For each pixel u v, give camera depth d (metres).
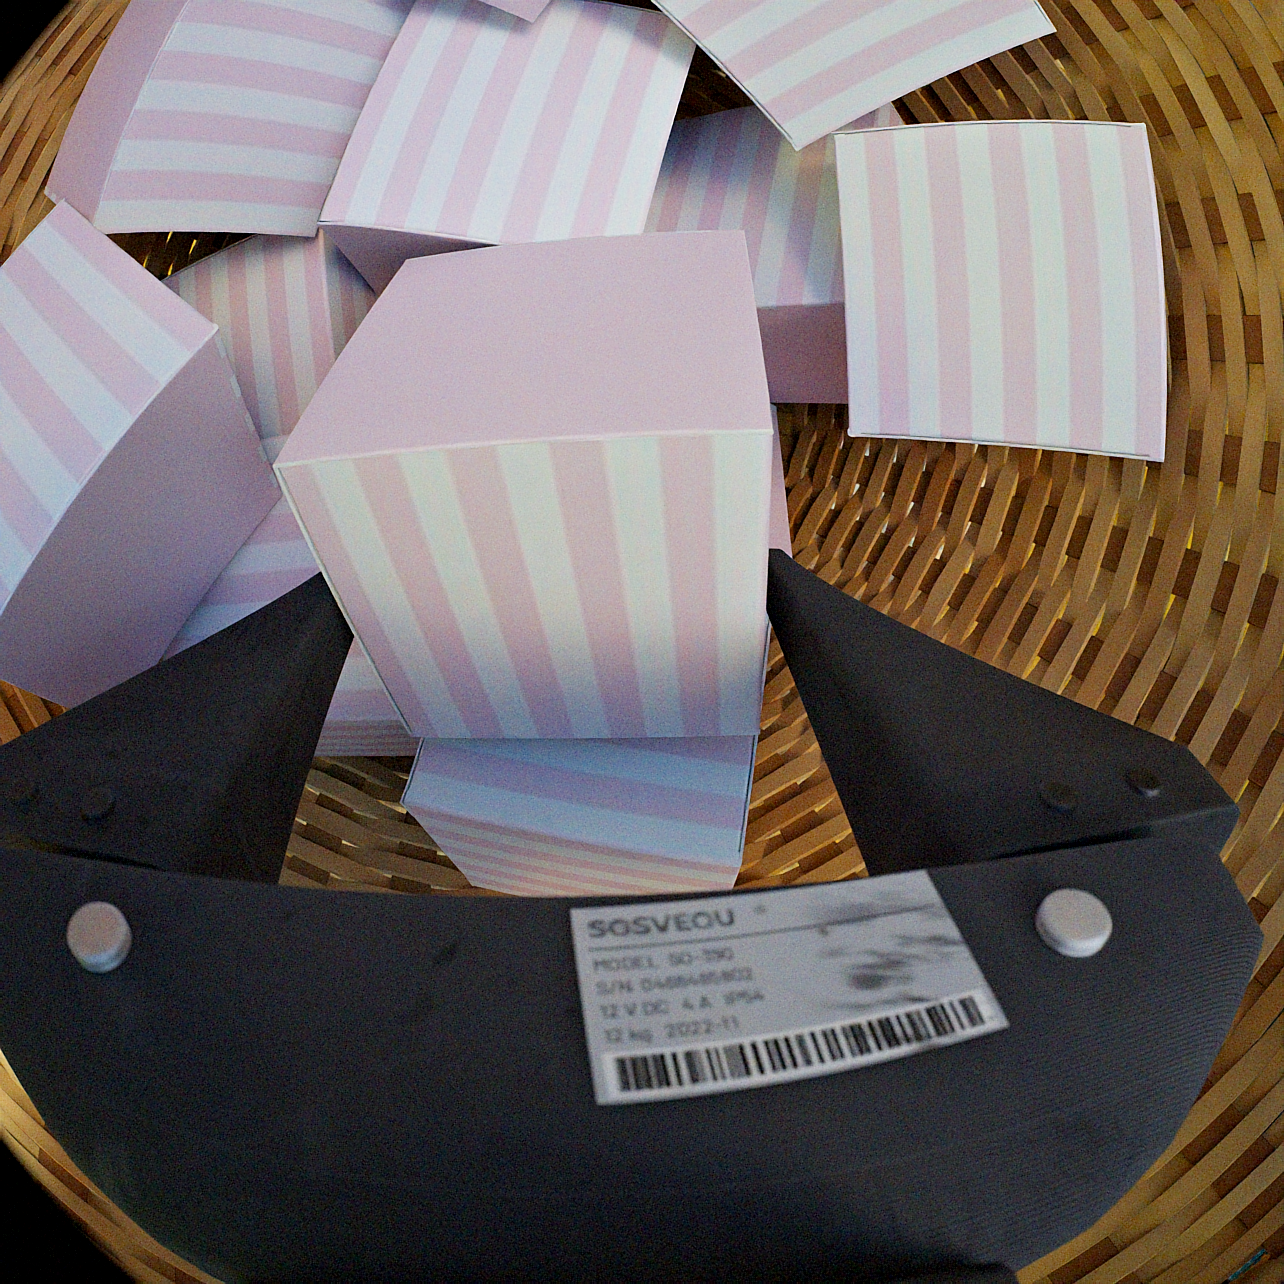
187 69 0.082
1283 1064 0.089
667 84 0.125
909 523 0.232
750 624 0.109
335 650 0.104
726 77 0.206
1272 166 0.113
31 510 0.072
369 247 0.132
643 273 0.112
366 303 0.169
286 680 0.083
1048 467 0.198
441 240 0.125
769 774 0.215
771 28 0.112
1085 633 0.178
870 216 0.131
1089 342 0.117
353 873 0.176
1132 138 0.098
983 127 0.113
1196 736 0.145
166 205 0.101
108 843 0.051
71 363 0.078
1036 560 0.198
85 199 0.088
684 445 0.086
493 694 0.121
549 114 0.122
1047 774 0.074
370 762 0.205
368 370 0.098
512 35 0.117
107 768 0.059
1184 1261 0.068
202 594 0.132
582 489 0.090
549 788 0.134
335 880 0.174
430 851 0.193
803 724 0.224
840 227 0.135
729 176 0.164
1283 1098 0.083
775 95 0.125
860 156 0.127
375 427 0.088
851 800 0.092
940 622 0.215
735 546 0.098
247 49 0.091
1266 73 0.095
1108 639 0.172
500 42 0.117
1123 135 0.099
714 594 0.104
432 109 0.117
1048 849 0.066
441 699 0.122
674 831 0.131
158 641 0.122
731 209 0.163
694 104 0.219
